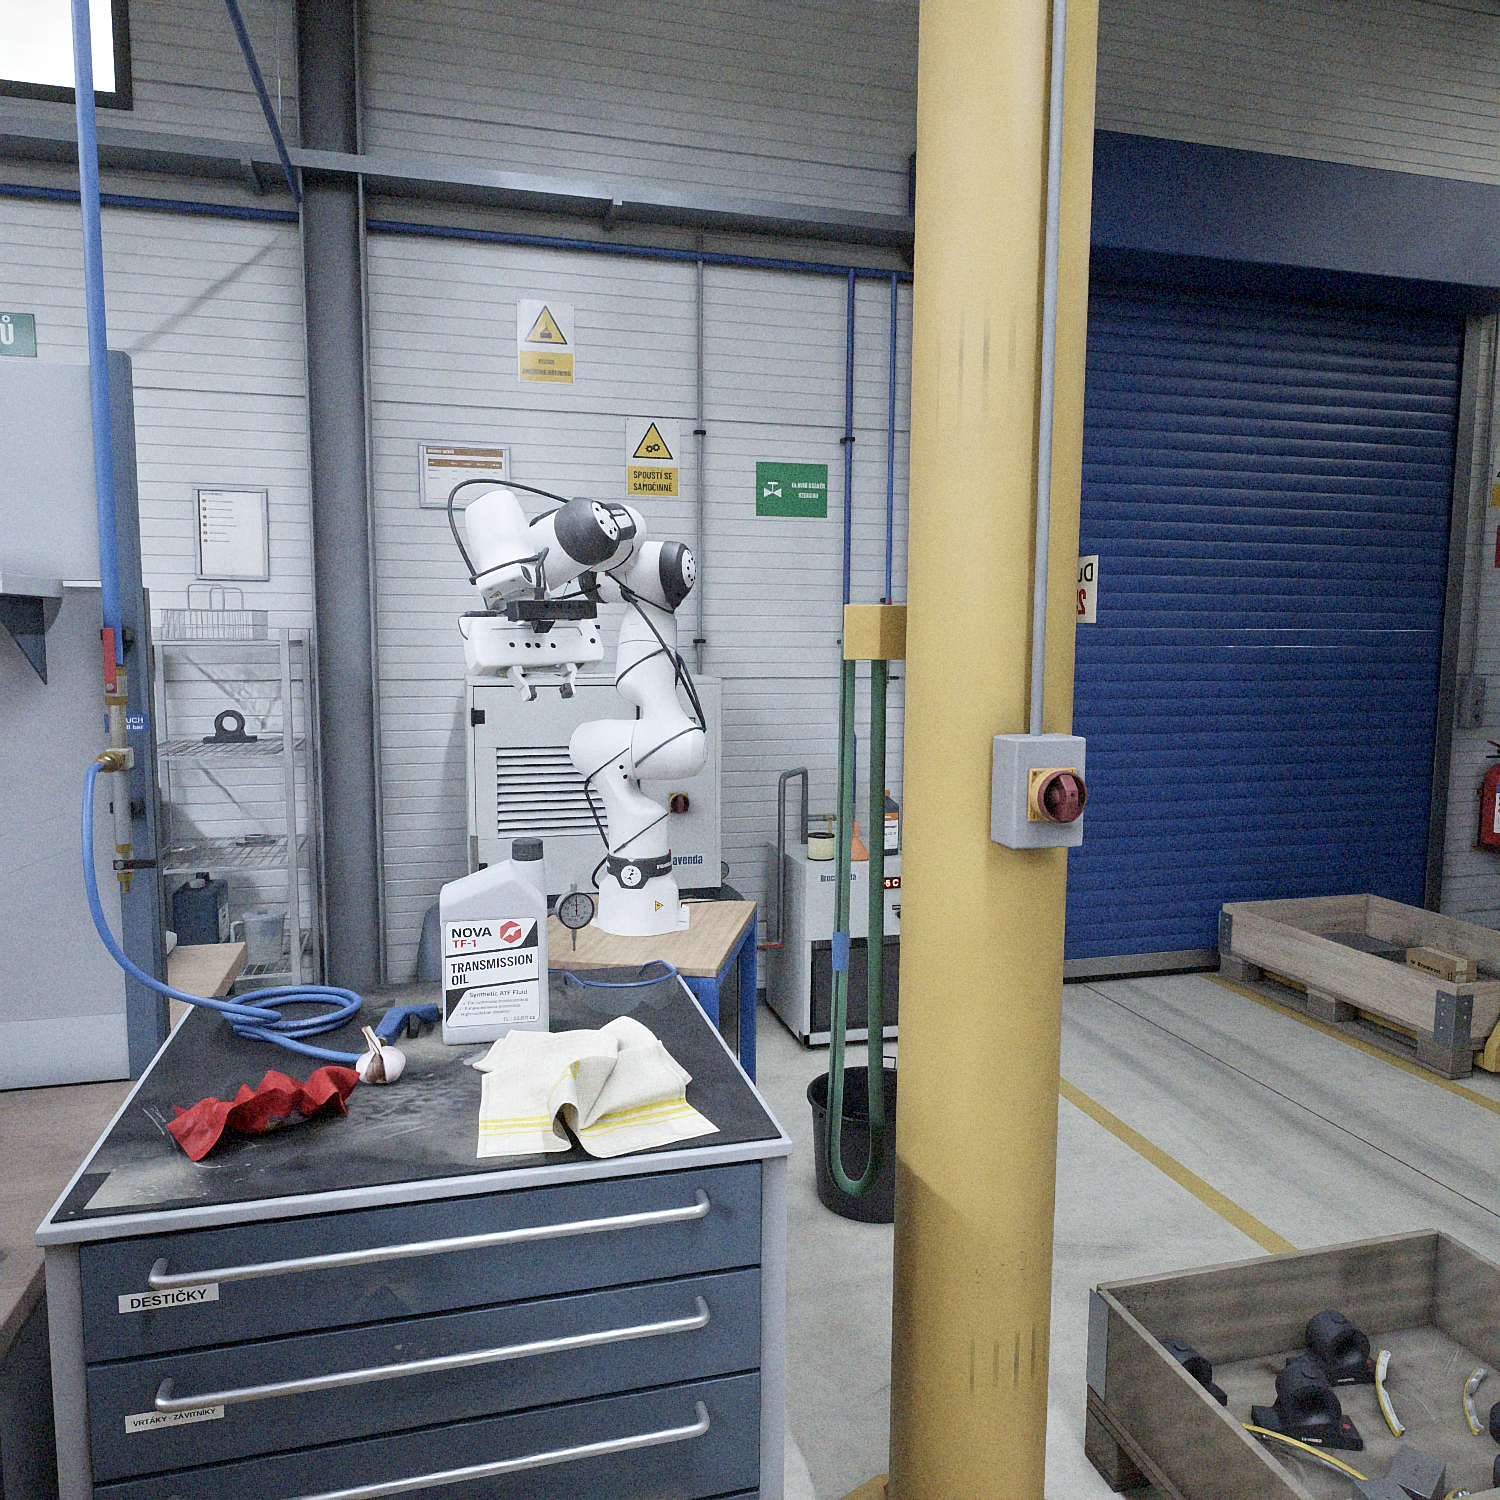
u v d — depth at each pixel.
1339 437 4.966
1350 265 4.487
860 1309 2.531
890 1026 4.150
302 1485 1.092
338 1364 1.089
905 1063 1.566
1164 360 4.699
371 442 3.909
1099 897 4.881
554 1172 1.123
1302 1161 3.256
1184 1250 2.782
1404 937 4.967
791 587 4.445
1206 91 4.702
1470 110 5.057
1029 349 1.390
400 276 3.952
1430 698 5.246
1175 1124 3.496
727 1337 1.196
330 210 3.768
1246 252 4.357
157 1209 1.037
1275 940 4.657
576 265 4.105
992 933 1.467
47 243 3.660
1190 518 4.809
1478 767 5.455
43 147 3.507
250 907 4.034
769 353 4.326
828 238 4.275
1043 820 1.388
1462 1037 3.845
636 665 2.027
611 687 3.665
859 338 4.415
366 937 4.041
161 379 3.787
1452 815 5.445
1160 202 4.238
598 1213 1.144
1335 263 4.467
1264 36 4.747
